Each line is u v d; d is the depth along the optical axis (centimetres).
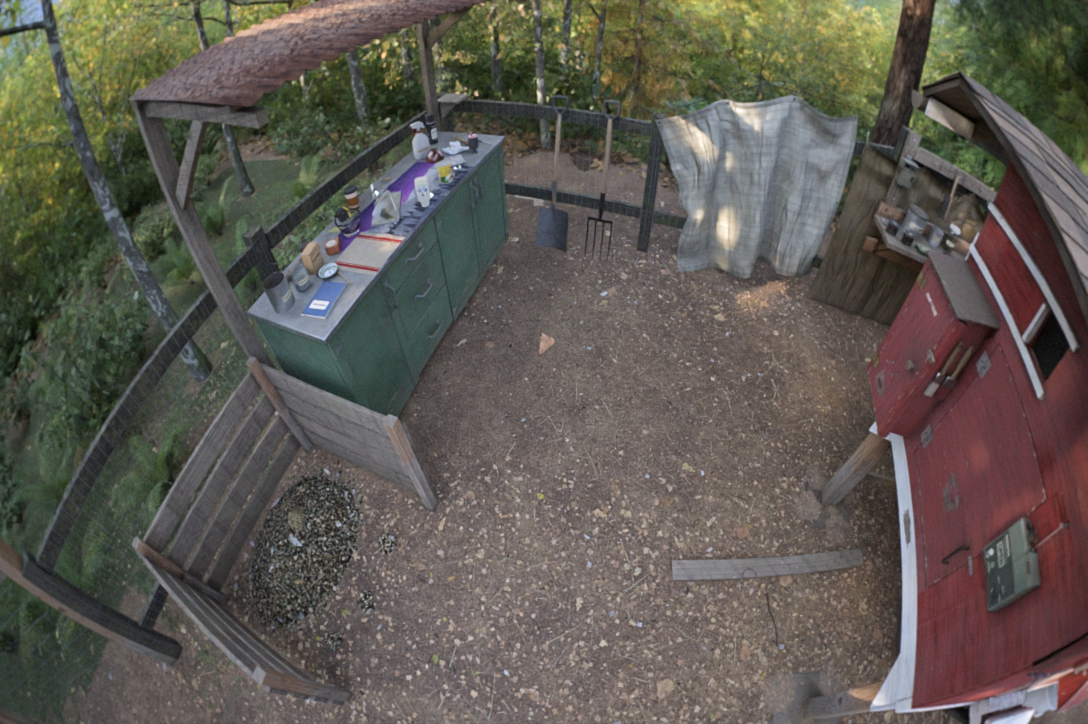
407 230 200.8
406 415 239.3
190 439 224.1
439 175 227.3
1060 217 39.5
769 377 252.7
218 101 78.0
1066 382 47.7
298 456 221.0
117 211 162.8
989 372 82.9
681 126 252.1
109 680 114.2
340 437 195.5
